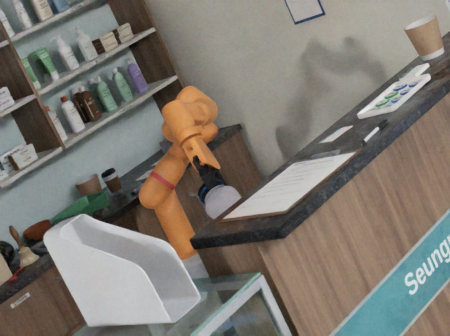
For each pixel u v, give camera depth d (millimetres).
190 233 3623
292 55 4238
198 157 2931
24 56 4350
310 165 2530
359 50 4016
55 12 4423
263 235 2243
